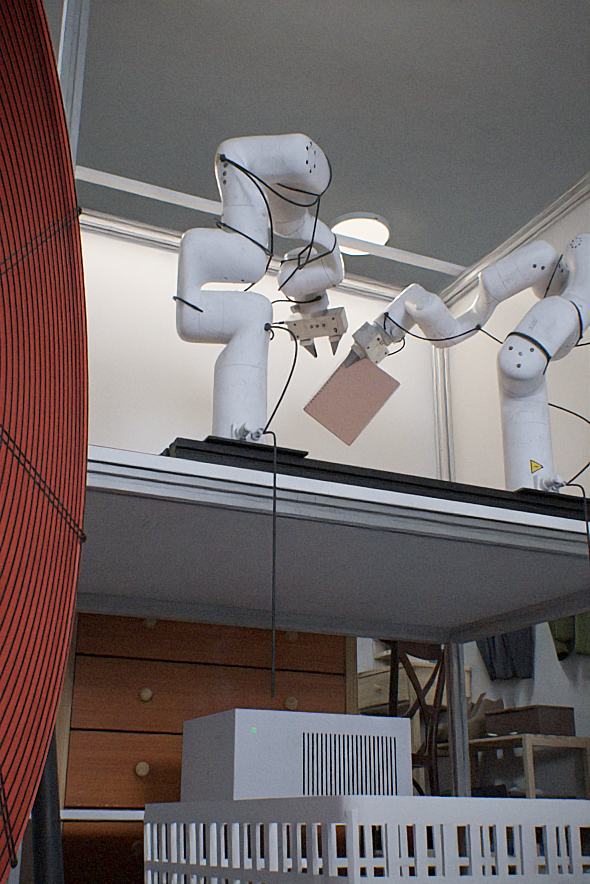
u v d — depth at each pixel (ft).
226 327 5.955
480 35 10.285
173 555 6.934
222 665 9.133
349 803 2.059
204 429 9.134
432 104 11.270
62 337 2.376
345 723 6.912
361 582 7.658
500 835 2.180
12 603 2.485
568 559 6.964
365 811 2.052
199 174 12.509
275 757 6.632
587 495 8.204
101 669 8.310
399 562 7.074
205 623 8.536
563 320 6.559
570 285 6.928
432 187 12.730
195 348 9.350
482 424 9.694
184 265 5.928
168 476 5.306
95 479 5.133
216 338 6.010
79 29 5.899
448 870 2.102
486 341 9.840
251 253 5.962
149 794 8.176
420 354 10.437
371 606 8.485
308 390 9.728
